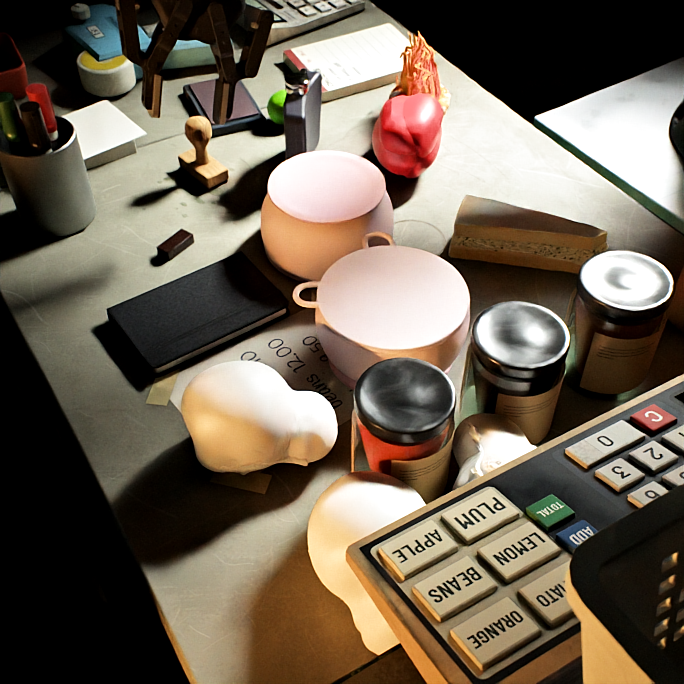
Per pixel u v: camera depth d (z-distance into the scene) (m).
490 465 0.626
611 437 0.520
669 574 0.335
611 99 1.214
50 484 1.777
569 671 0.392
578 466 0.509
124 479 0.718
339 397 0.773
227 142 1.032
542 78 2.775
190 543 0.678
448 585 0.448
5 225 0.932
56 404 0.777
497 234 0.863
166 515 0.695
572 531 0.466
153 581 0.657
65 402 0.772
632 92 1.224
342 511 0.602
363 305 0.748
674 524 0.317
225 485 0.713
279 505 0.699
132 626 1.143
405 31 1.199
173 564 0.666
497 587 0.447
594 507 0.482
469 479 0.632
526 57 2.858
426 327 0.730
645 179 1.096
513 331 0.679
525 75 2.788
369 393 0.638
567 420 0.755
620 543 0.307
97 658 1.541
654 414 0.532
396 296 0.755
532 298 0.855
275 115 1.034
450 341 0.732
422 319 0.736
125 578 0.907
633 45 2.891
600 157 1.127
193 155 0.985
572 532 0.466
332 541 0.596
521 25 2.991
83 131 1.014
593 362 0.739
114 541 0.855
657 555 0.321
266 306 0.830
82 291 0.865
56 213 0.896
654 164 1.116
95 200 0.960
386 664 0.490
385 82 1.110
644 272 0.722
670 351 0.808
